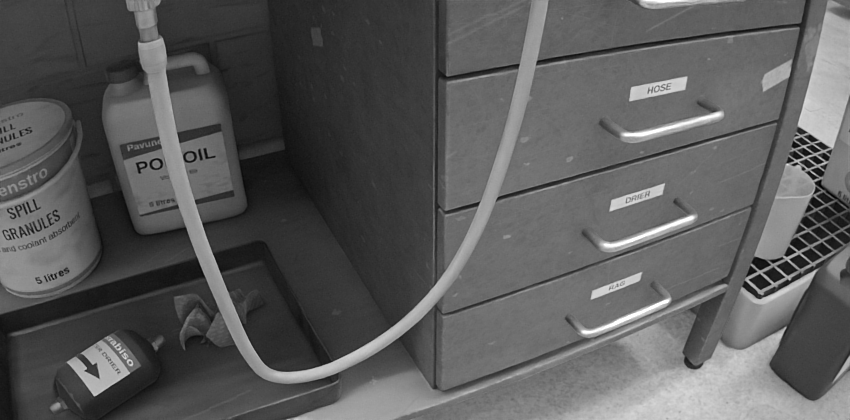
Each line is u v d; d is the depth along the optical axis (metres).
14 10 0.928
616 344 1.142
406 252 0.748
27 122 0.876
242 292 0.916
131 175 0.975
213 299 0.930
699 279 0.904
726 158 0.768
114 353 0.742
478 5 0.511
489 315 0.738
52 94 1.043
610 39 0.586
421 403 0.794
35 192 0.816
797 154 1.405
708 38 0.641
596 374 1.088
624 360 1.111
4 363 0.792
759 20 0.657
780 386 1.036
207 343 0.859
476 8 0.512
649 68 0.627
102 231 1.062
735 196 0.825
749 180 0.820
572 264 0.749
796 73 0.731
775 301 1.051
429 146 0.605
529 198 0.658
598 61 0.595
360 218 0.881
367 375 0.830
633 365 1.101
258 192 1.151
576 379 1.081
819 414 0.976
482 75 0.554
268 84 1.222
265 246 0.968
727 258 0.908
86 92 1.071
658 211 0.764
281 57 1.051
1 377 0.757
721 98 0.700
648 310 0.807
